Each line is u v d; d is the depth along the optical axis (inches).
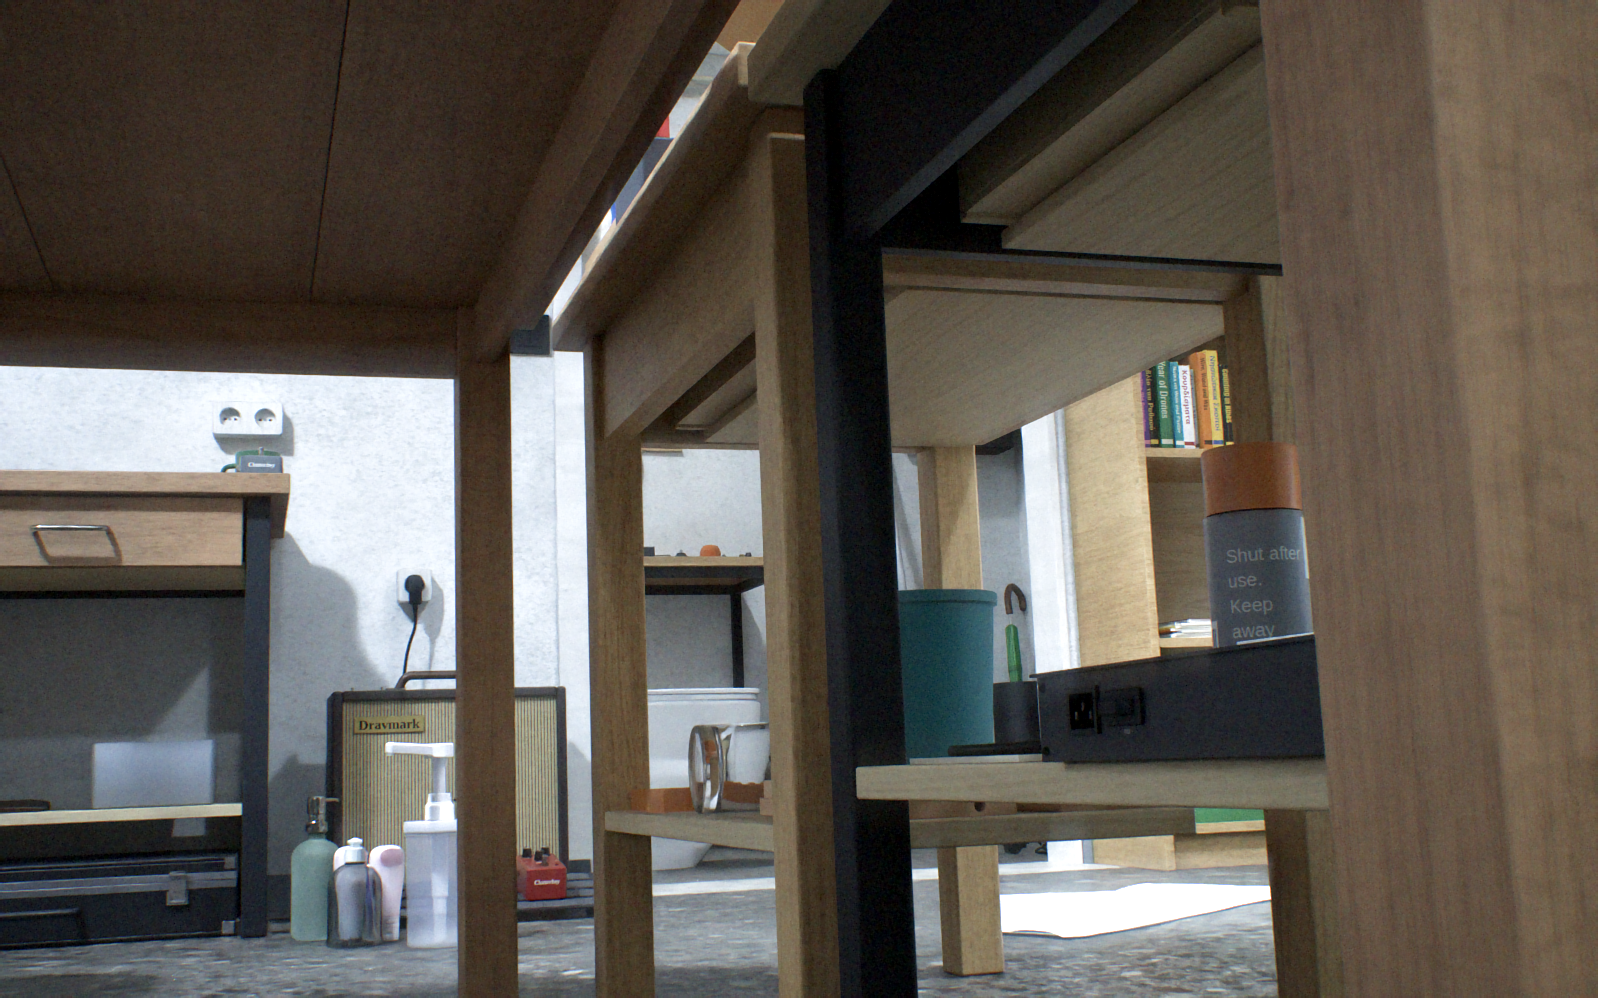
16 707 124.68
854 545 43.17
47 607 126.40
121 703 126.81
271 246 64.19
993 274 51.47
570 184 51.48
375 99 50.66
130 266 65.99
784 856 47.20
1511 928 11.83
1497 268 12.57
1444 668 12.52
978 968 75.54
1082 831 49.27
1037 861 153.43
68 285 68.17
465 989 68.61
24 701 124.90
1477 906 12.16
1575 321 12.70
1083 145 39.81
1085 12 31.63
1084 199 41.98
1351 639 13.58
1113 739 28.71
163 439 130.76
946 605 63.41
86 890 106.92
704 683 221.82
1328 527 13.89
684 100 234.42
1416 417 12.85
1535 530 12.28
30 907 105.87
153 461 130.28
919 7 39.57
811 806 46.61
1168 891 112.19
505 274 64.58
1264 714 24.30
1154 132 38.06
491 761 70.36
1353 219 13.62
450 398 137.80
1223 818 138.70
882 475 43.71
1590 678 12.21
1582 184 12.94
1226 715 25.28
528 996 74.15
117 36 45.76
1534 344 12.56
